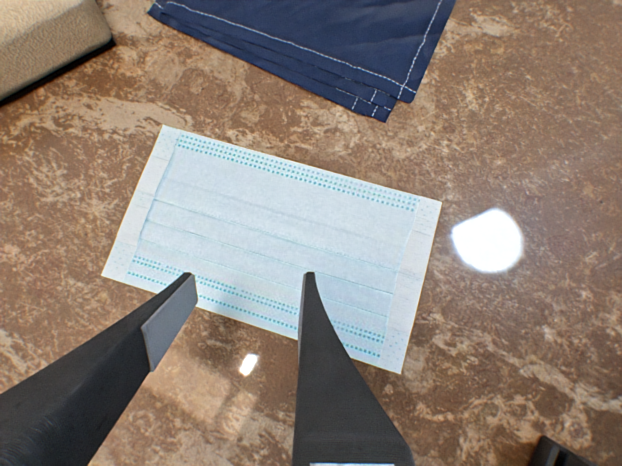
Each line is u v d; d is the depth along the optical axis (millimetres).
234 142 189
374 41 192
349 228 176
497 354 162
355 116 189
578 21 194
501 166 180
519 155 181
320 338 79
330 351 74
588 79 187
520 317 165
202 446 160
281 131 189
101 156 191
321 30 195
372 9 196
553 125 183
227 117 192
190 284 118
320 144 186
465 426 157
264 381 164
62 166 190
